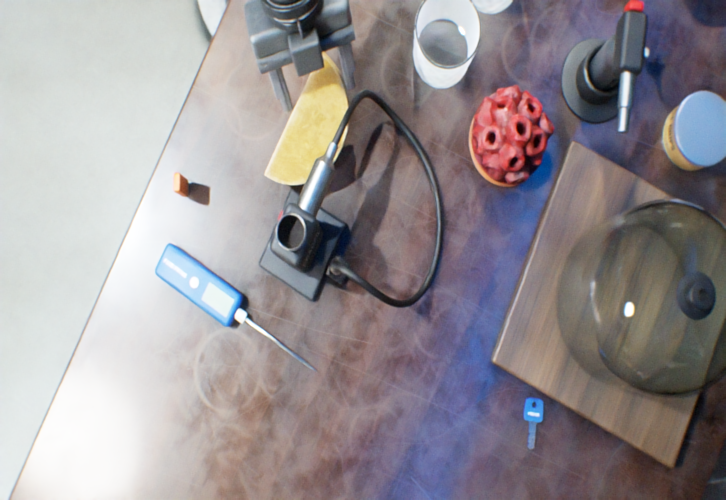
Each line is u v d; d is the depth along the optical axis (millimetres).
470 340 1012
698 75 1032
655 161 1026
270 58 867
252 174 1025
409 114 1029
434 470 1003
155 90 2066
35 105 2063
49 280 2037
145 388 1009
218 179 1024
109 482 1002
